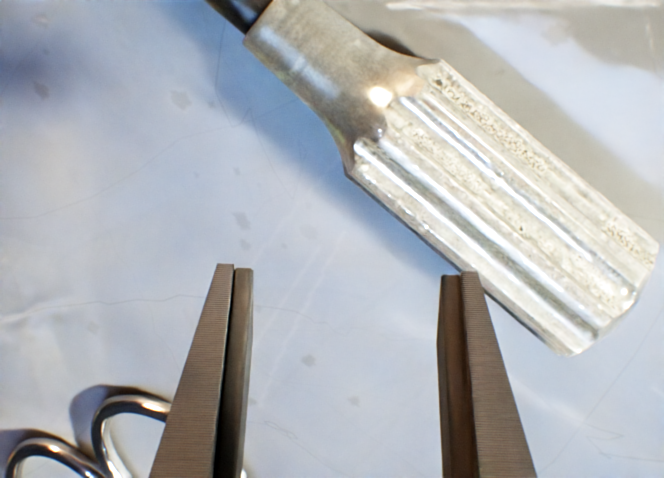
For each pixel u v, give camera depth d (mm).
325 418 276
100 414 289
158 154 261
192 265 270
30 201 276
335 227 255
